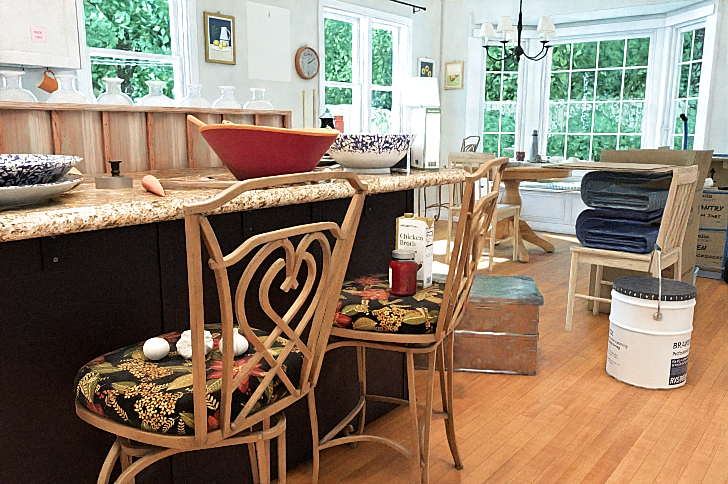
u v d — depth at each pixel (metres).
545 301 3.834
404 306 1.556
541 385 2.582
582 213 3.164
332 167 2.182
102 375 1.118
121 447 1.083
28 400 1.274
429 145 2.039
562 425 2.236
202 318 0.930
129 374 1.115
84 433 1.380
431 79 6.170
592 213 3.140
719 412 2.345
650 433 2.181
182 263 1.528
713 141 5.366
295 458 1.948
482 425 2.233
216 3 4.523
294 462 1.946
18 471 1.276
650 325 2.505
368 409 2.226
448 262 4.857
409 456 1.634
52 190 1.109
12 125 1.424
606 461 1.996
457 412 2.333
